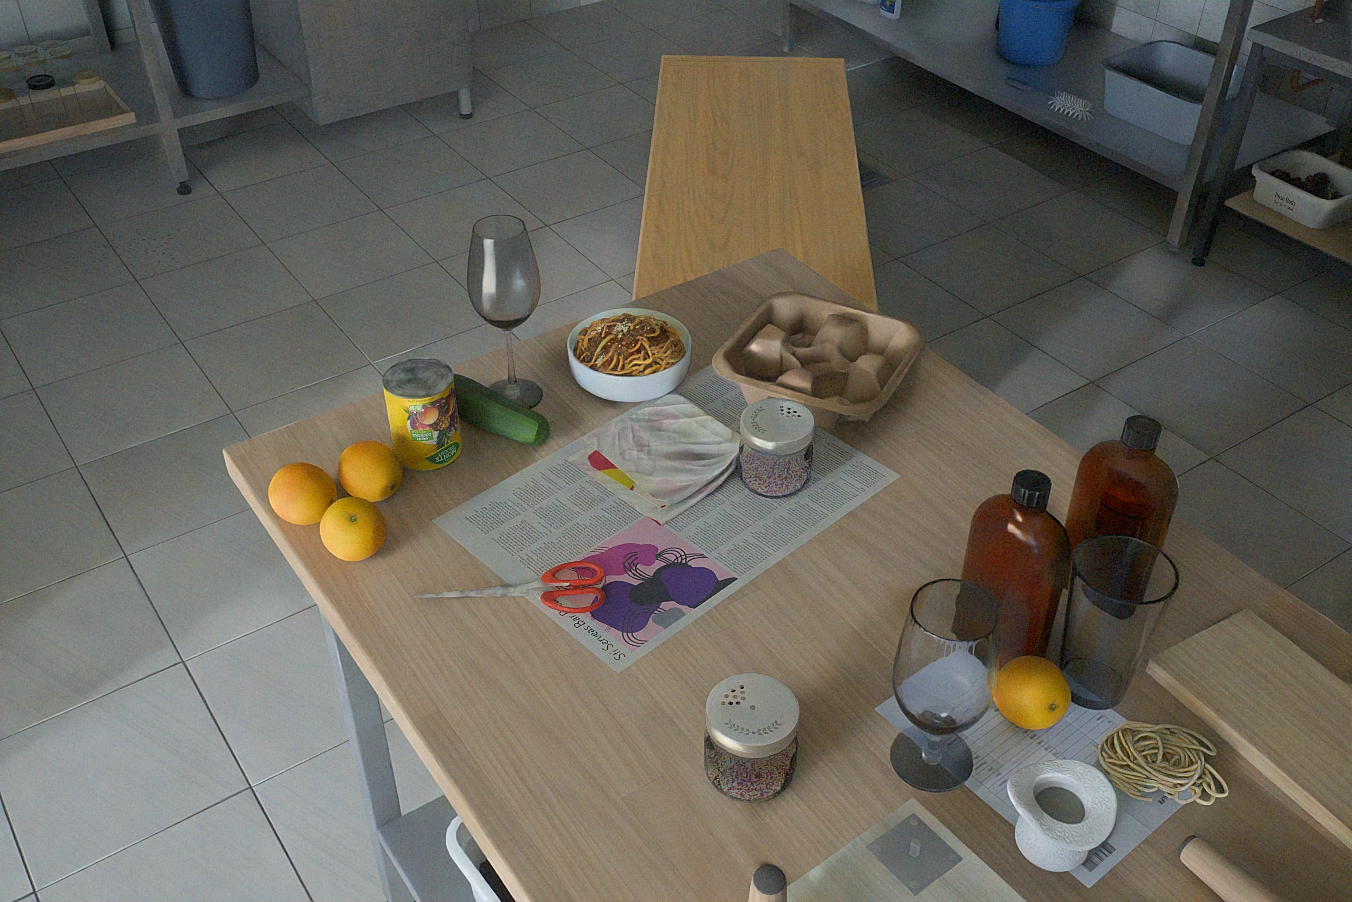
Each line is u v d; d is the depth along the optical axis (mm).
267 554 2646
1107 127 3684
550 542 1408
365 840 2137
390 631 1310
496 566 1380
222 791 2209
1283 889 1095
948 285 3431
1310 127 3679
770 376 1643
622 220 3688
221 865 2101
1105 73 3706
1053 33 3931
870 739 1209
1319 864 1113
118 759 2260
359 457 1420
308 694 2370
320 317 3305
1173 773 1156
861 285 2505
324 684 2387
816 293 1791
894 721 1224
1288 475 2847
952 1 4407
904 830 1111
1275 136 3638
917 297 3386
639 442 1533
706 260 2573
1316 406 3035
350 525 1340
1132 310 3341
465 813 1162
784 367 1628
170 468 2851
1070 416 3004
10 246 3558
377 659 1281
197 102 3737
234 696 2367
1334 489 2812
